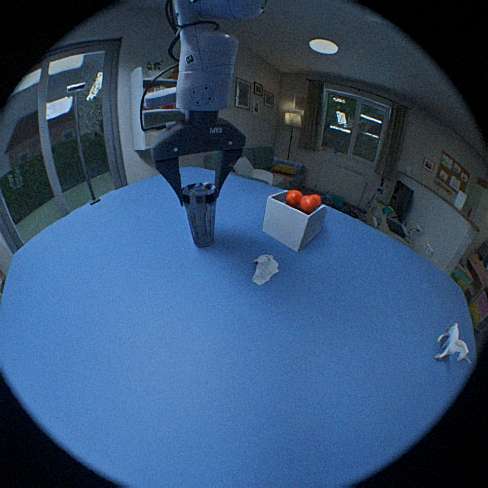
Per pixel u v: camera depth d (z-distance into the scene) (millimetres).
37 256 295
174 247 388
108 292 265
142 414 112
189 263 350
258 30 723
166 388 155
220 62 103
